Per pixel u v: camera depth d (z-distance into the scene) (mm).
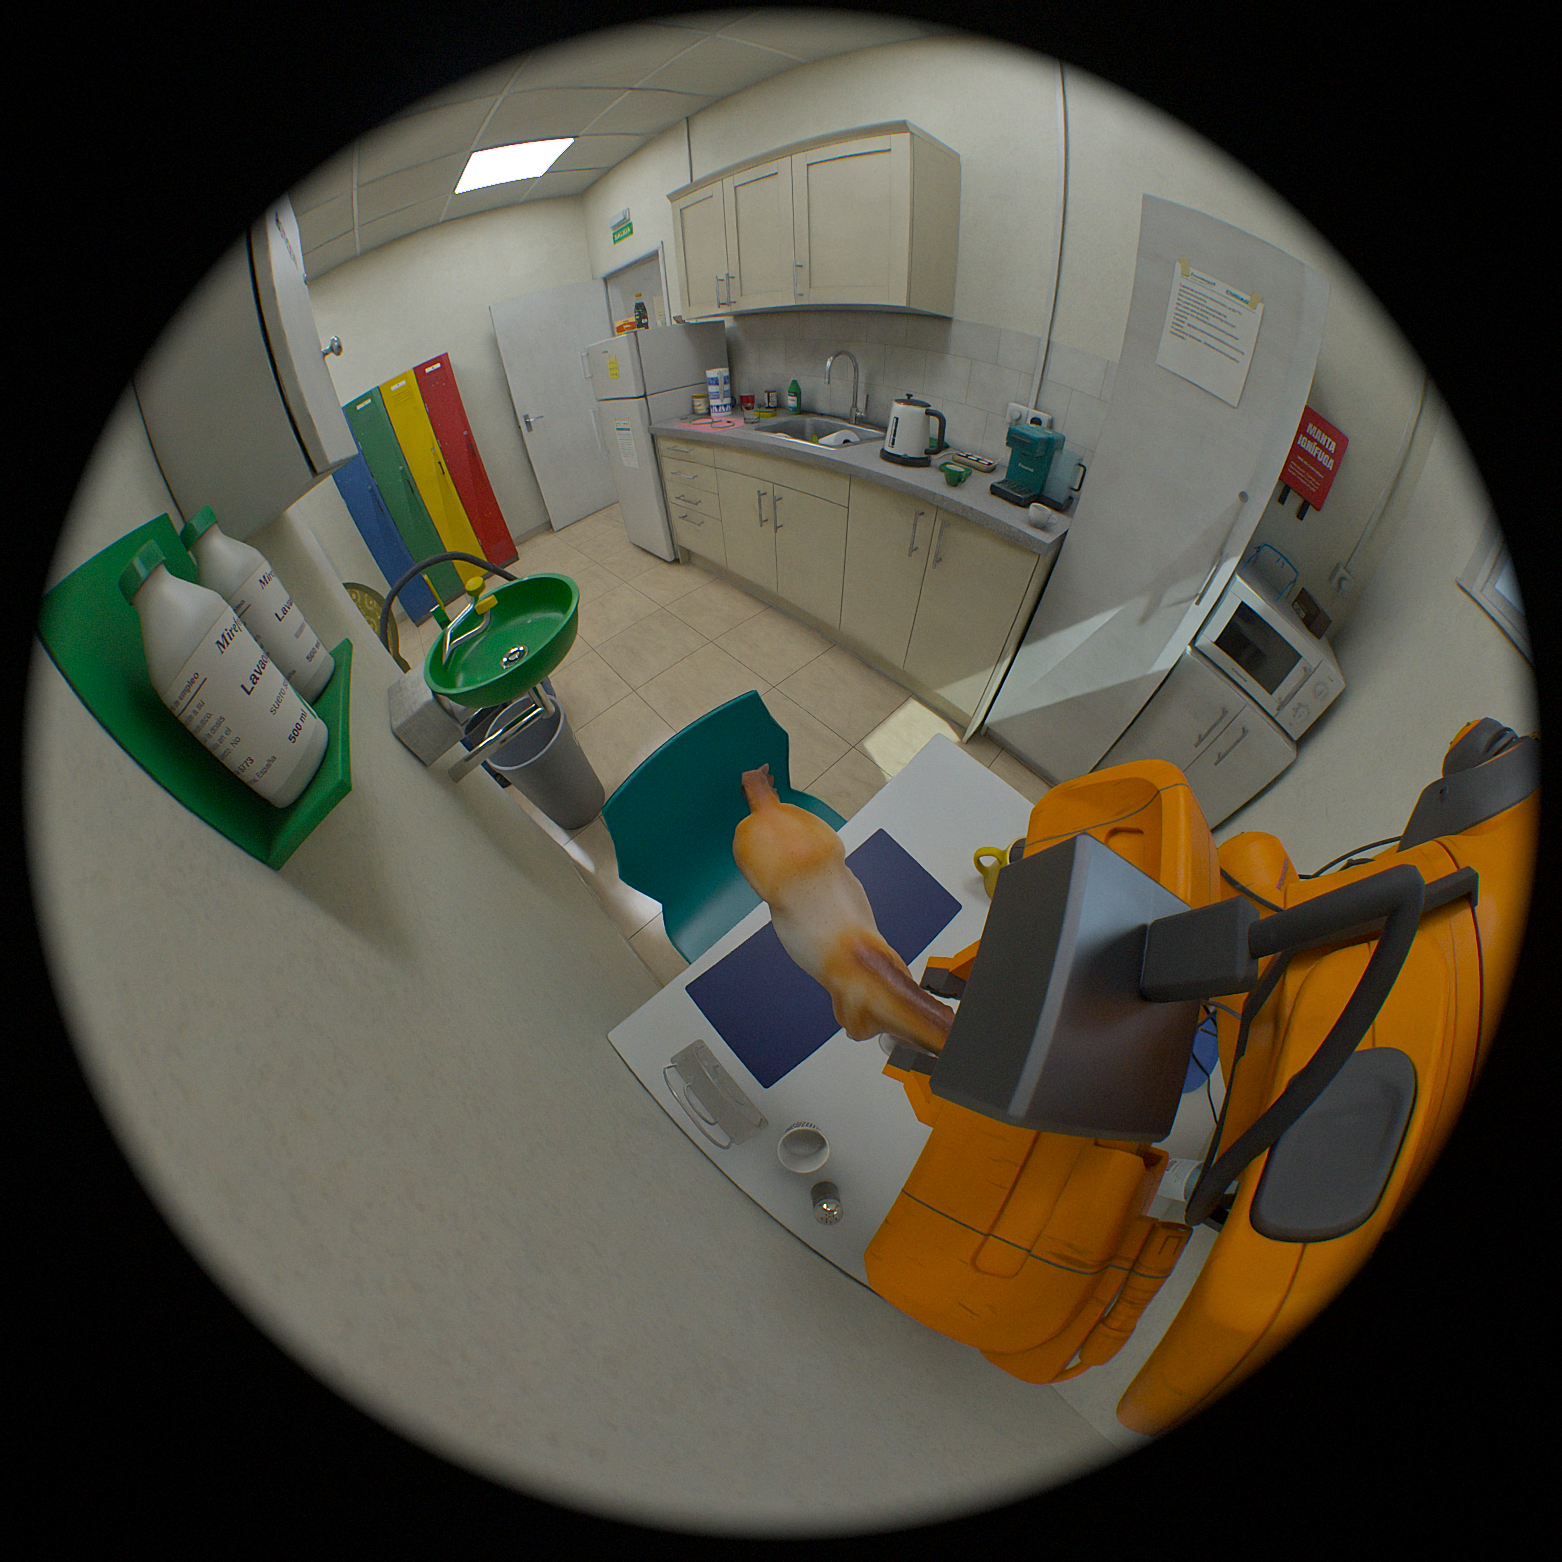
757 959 563
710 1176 373
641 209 968
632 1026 511
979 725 1654
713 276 1044
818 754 1643
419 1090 151
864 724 1717
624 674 1929
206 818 85
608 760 1659
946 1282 55
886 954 181
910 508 1159
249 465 91
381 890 258
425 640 2302
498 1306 59
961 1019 57
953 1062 51
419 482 1768
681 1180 318
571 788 1318
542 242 1121
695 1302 147
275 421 89
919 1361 141
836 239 690
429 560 1013
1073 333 682
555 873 1019
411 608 2277
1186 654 833
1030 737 1452
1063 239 404
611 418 1795
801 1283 242
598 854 1437
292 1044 85
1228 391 307
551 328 1703
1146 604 831
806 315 1246
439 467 1809
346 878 216
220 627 79
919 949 561
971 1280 52
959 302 845
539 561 2708
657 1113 430
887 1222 86
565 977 555
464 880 454
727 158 555
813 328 1287
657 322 1465
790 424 1565
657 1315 116
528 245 1081
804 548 1632
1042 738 1408
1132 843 110
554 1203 163
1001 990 52
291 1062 77
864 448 1268
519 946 482
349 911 199
